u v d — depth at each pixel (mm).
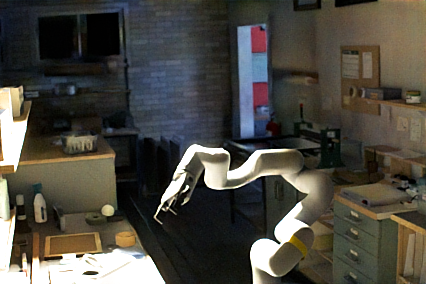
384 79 4741
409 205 3579
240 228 6434
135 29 8243
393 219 3470
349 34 5230
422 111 4191
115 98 8308
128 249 3009
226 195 7883
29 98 7667
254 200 7571
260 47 8751
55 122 7927
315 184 2048
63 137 3841
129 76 8315
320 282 4551
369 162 4519
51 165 3729
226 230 6384
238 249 5768
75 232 3396
